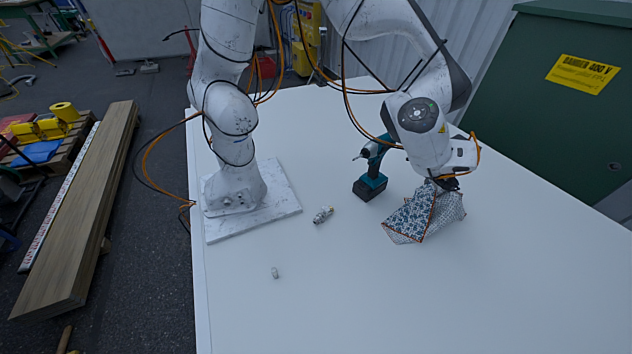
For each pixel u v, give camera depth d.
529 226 0.725
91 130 2.321
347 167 0.919
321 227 0.705
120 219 1.647
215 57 0.464
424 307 0.545
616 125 0.906
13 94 3.112
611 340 0.504
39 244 1.385
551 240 0.689
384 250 0.652
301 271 0.602
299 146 1.018
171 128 0.474
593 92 0.938
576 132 1.016
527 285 0.588
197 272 0.597
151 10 3.738
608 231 0.717
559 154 1.091
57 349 1.070
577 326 0.522
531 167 1.210
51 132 2.124
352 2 0.386
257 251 0.642
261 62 3.927
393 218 0.719
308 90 1.478
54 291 1.112
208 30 0.441
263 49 4.764
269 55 4.135
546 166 1.150
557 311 0.545
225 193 0.677
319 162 0.938
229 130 0.482
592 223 0.739
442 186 0.480
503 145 1.307
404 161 0.955
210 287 0.568
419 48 0.435
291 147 1.011
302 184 0.842
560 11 0.946
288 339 0.492
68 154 2.015
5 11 3.657
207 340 0.490
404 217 0.708
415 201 0.687
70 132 2.211
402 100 0.437
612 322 0.530
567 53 0.975
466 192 0.830
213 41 0.447
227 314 0.525
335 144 1.036
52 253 1.255
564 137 1.058
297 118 1.204
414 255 0.643
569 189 1.092
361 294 0.563
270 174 0.853
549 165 1.138
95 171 1.748
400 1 0.391
